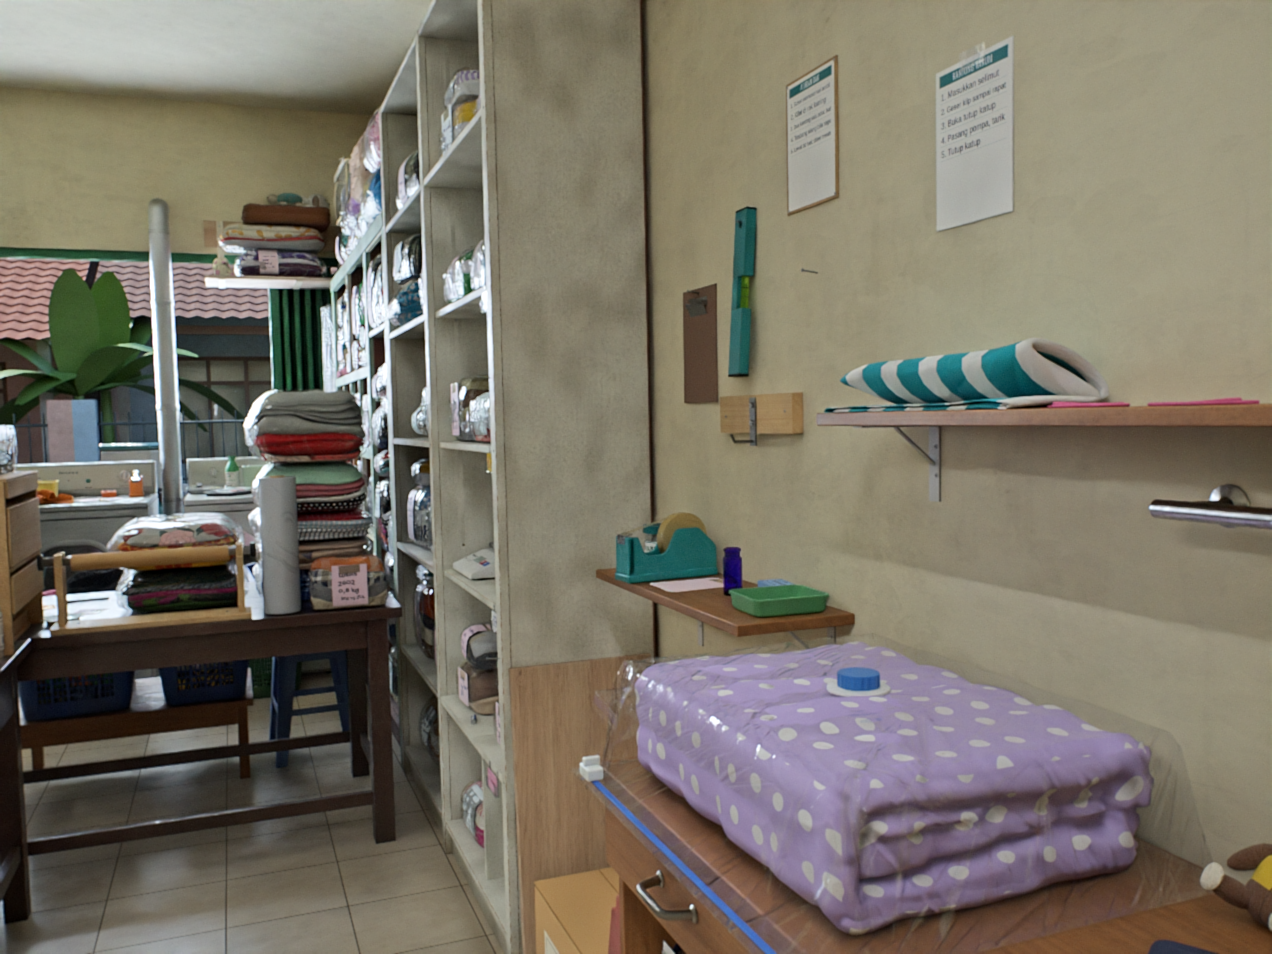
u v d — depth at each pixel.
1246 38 0.994
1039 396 1.130
